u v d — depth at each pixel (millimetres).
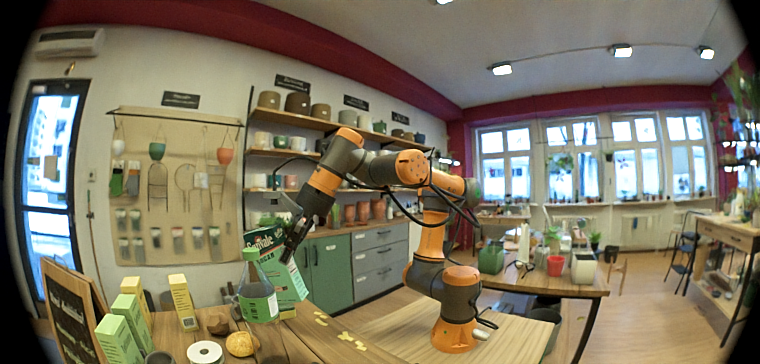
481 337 410
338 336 424
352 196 2633
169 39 1050
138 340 142
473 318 449
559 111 3055
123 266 781
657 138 1927
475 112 4079
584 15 1186
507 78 2833
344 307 1890
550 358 795
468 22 1772
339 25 1870
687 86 1028
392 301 2231
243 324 402
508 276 1023
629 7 760
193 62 1282
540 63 2261
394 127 3260
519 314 1391
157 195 1102
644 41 1012
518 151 3975
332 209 1954
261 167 1839
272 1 1378
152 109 1041
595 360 712
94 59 465
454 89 3406
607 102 2324
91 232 559
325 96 2379
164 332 249
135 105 921
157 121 1089
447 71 2831
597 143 2872
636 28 932
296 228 376
